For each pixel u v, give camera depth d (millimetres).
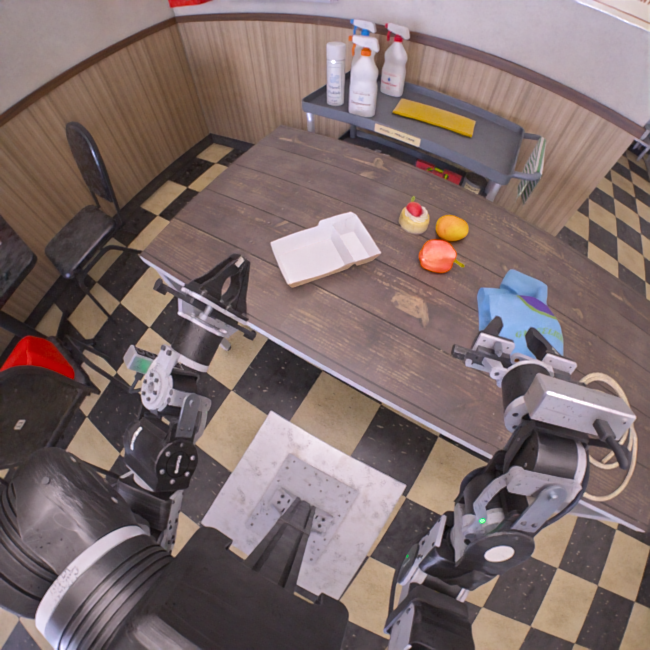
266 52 1266
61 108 1051
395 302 681
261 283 705
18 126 919
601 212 1895
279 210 798
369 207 799
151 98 1472
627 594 861
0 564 100
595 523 1037
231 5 1070
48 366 801
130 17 1034
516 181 1206
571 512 662
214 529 226
